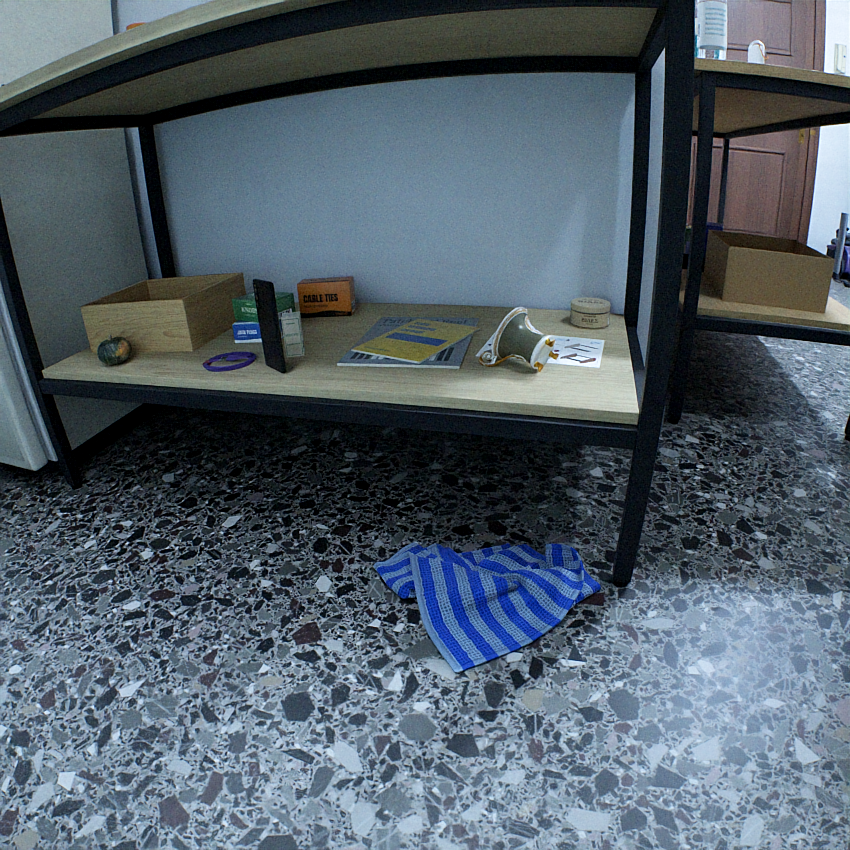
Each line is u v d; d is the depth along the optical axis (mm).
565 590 797
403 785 552
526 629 756
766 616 734
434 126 1083
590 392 770
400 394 792
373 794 542
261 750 590
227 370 914
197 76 850
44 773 524
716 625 733
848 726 543
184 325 1002
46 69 620
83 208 1135
